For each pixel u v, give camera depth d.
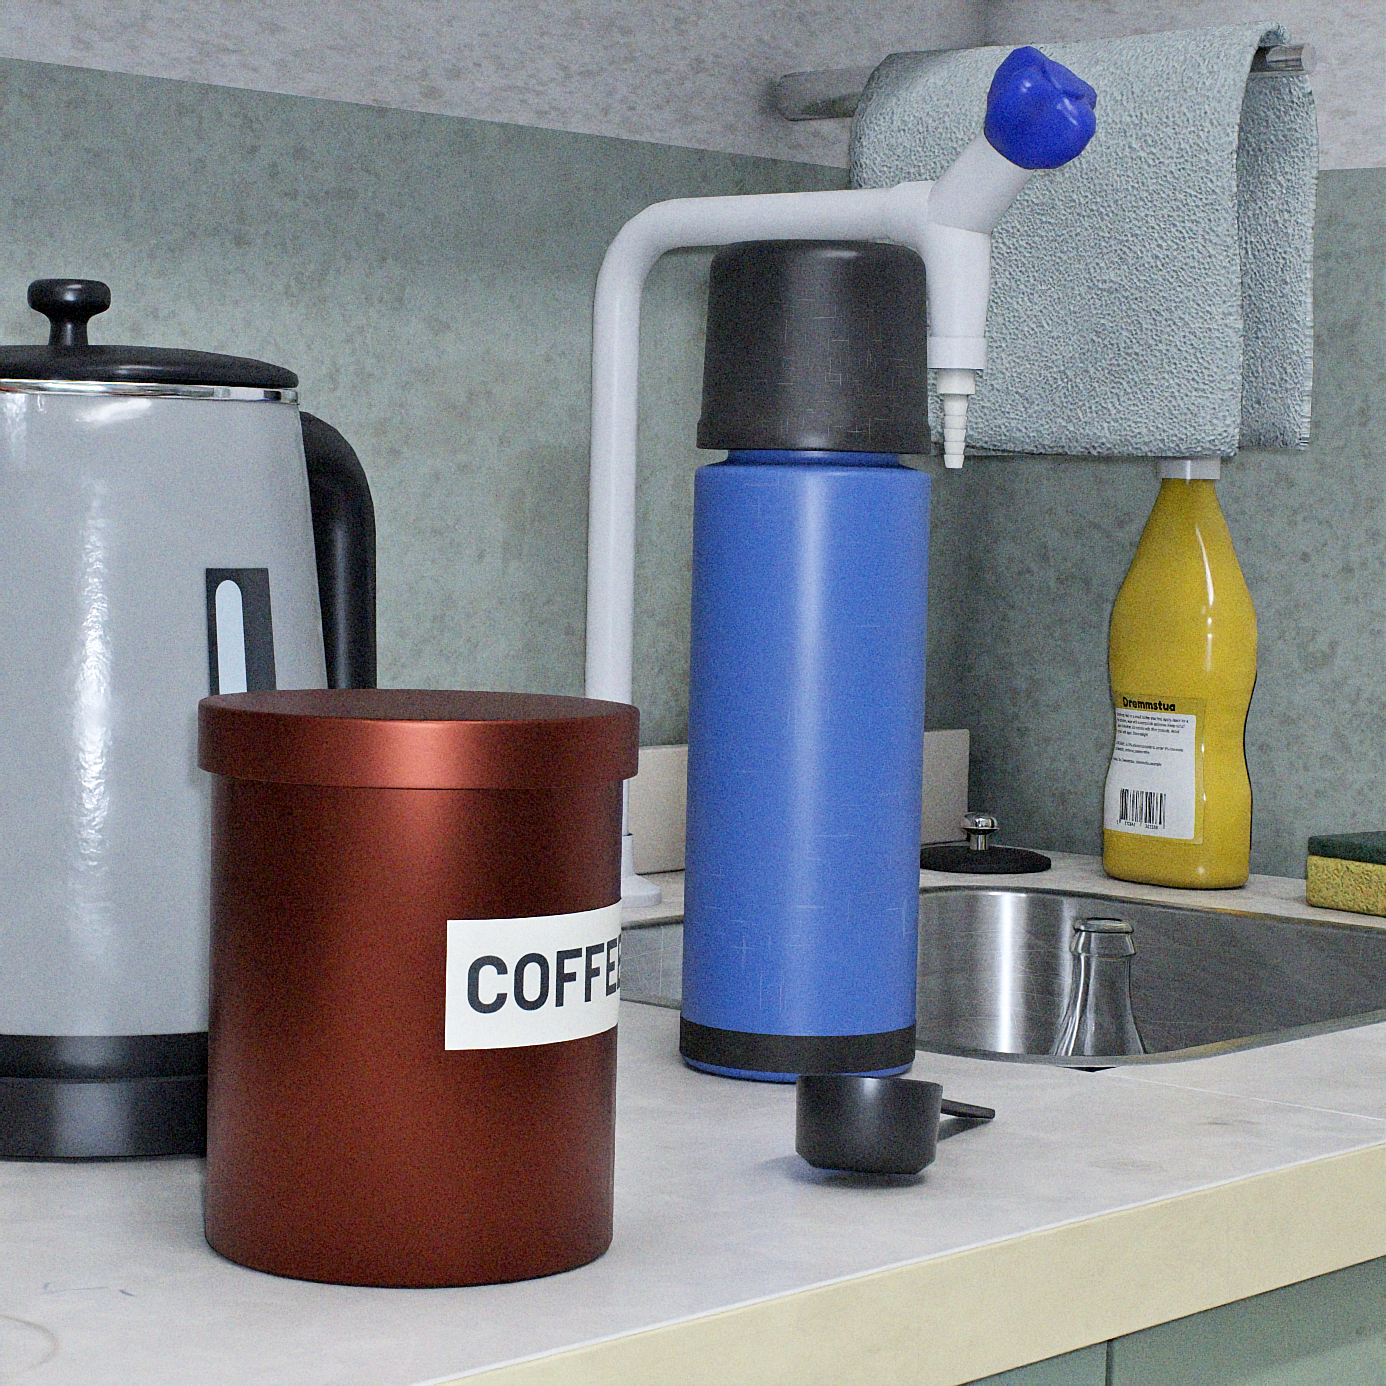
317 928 0.772
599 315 1.472
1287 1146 0.969
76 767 0.916
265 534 0.949
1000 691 1.800
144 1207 0.853
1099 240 1.501
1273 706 1.685
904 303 1.048
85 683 0.917
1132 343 1.491
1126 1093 1.049
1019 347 1.534
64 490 0.919
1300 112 1.499
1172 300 1.480
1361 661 1.650
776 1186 0.898
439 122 1.502
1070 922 1.552
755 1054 1.050
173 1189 0.875
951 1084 1.058
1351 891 1.514
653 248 1.457
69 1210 0.847
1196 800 1.581
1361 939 1.448
